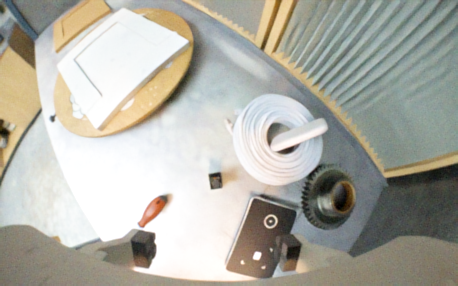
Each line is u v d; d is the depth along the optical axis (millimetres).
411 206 202
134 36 332
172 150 321
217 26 417
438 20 62
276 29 308
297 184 320
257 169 268
